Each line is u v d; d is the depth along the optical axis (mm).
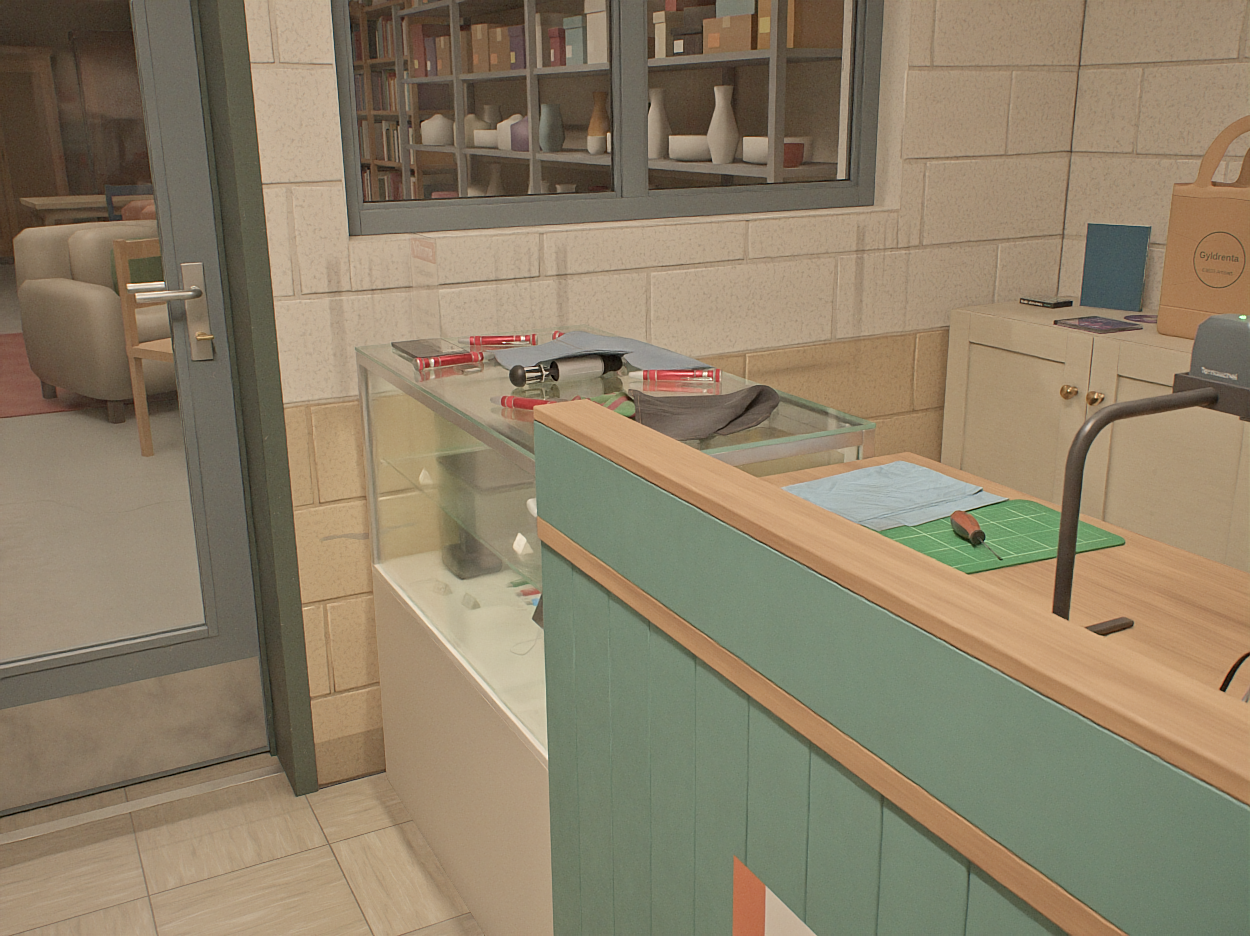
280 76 2206
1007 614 864
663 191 2739
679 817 1291
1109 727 737
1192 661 1111
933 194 2966
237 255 2299
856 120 2934
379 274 2378
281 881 2285
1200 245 2537
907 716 911
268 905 2218
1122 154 3004
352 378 2405
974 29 2902
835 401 2984
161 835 2437
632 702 1357
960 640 846
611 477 1315
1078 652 803
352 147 2388
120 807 2533
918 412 3122
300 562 2447
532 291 2539
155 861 2353
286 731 2565
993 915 863
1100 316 2887
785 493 1138
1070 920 790
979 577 1311
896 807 946
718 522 1122
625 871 1441
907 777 923
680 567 1202
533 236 2509
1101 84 3027
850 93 2955
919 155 2917
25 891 2272
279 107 2218
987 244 3091
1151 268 2971
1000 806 834
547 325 2573
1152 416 2551
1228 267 2487
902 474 1660
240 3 2140
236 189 2213
